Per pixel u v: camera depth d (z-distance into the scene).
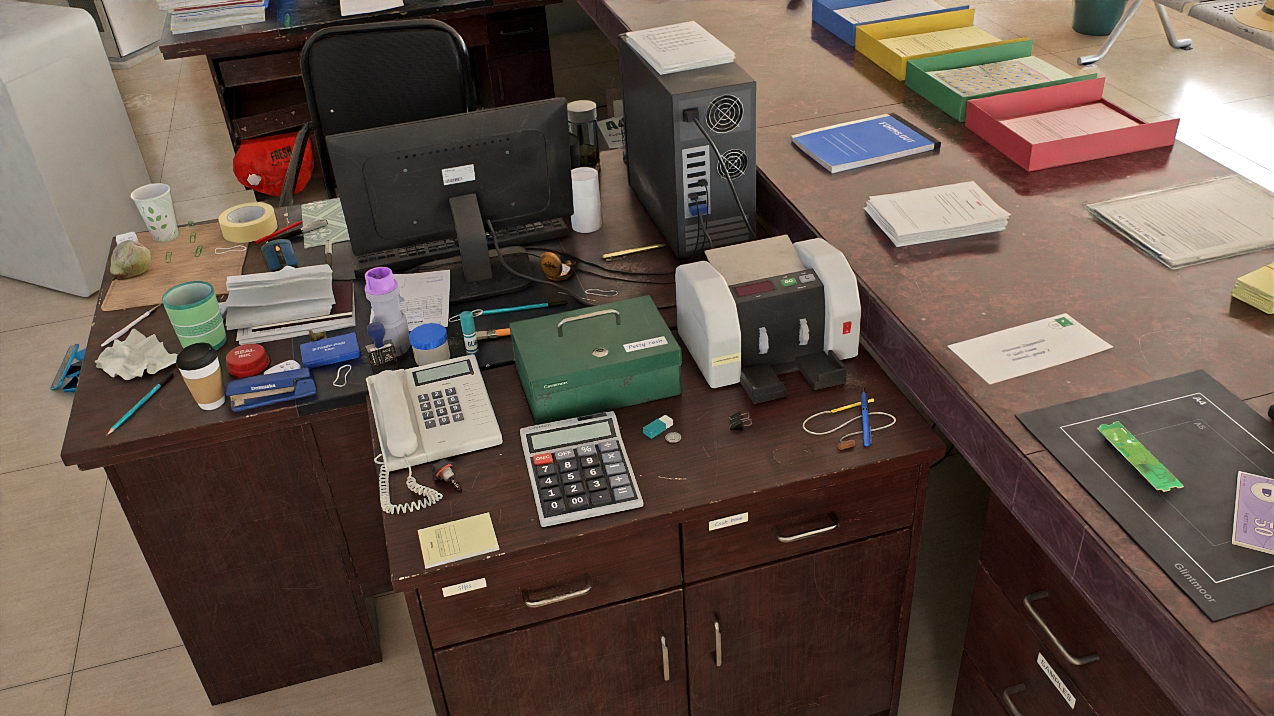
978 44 2.691
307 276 2.028
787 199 2.110
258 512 2.014
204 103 5.136
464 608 1.581
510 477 1.646
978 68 2.544
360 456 2.009
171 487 1.931
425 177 2.037
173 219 2.333
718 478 1.616
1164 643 1.238
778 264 1.844
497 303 2.062
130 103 5.194
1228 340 1.640
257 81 3.928
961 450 1.616
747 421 1.724
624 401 1.763
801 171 2.203
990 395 1.564
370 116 3.123
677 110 1.964
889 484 1.693
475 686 1.680
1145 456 1.420
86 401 1.876
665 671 1.736
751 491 1.589
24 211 3.531
